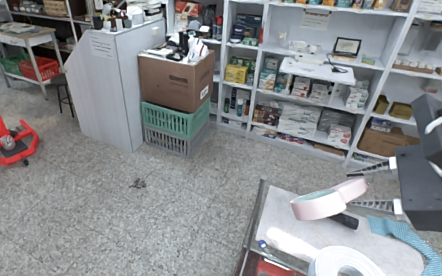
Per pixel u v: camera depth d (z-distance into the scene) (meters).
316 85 2.109
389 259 0.632
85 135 2.553
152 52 1.977
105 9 2.255
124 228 1.677
